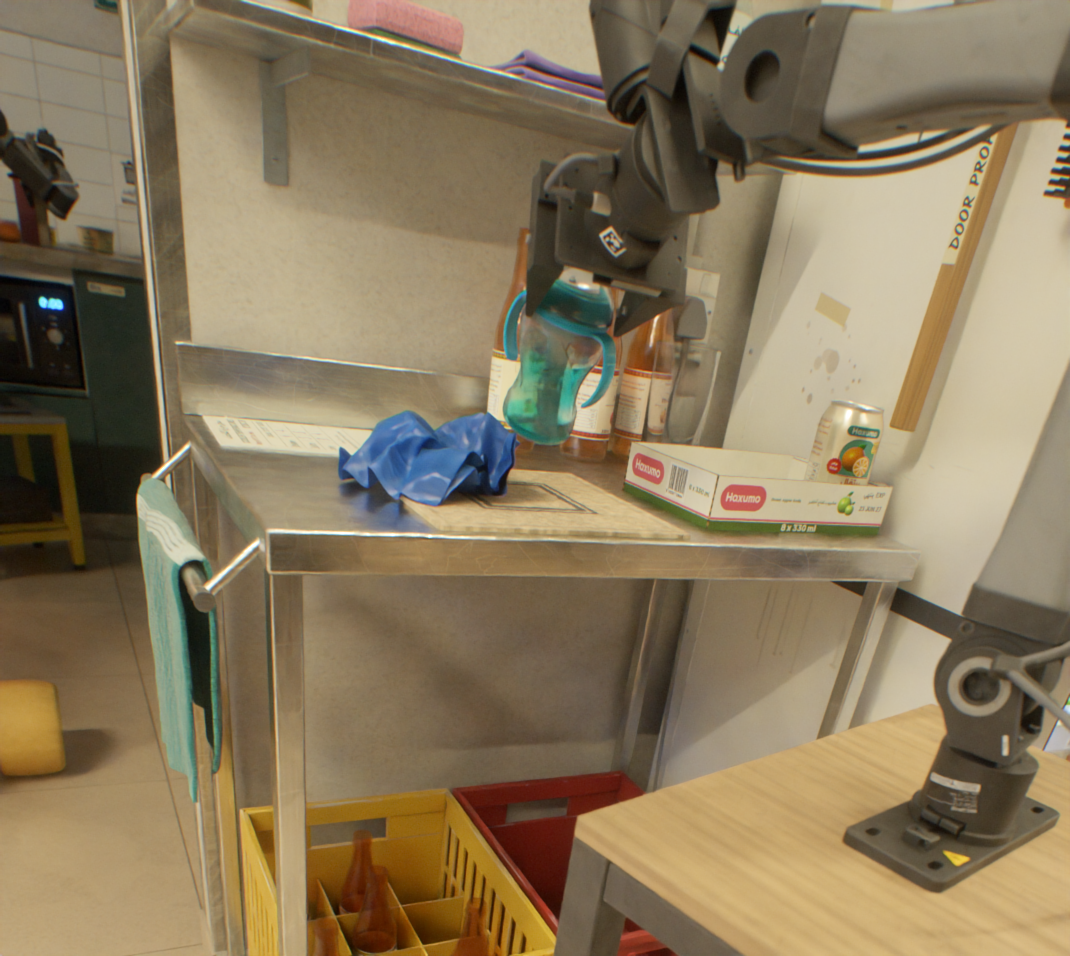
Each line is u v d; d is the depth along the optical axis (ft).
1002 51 1.497
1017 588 1.769
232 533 3.531
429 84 2.722
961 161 2.883
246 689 3.899
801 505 2.961
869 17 1.597
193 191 2.918
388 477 2.538
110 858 5.596
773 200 3.750
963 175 2.883
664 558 2.632
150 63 2.709
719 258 3.782
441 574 2.358
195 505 3.300
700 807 2.030
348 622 3.936
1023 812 2.185
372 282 3.276
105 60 9.927
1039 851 2.093
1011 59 1.494
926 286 3.057
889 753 2.461
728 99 1.786
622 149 1.976
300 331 3.261
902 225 3.108
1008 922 1.807
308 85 2.900
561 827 4.858
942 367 3.045
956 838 2.014
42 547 10.331
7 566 9.664
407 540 2.267
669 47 1.816
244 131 2.892
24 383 9.862
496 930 4.052
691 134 1.913
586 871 1.944
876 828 2.000
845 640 3.599
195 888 5.474
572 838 4.940
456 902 4.378
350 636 3.975
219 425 3.072
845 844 1.981
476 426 2.760
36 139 8.422
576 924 2.022
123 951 4.911
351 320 3.313
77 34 9.740
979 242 2.866
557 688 4.617
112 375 9.947
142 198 3.038
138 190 3.081
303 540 2.156
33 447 9.988
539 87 2.708
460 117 3.123
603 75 1.932
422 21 2.574
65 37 9.713
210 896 4.384
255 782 4.159
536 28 3.081
